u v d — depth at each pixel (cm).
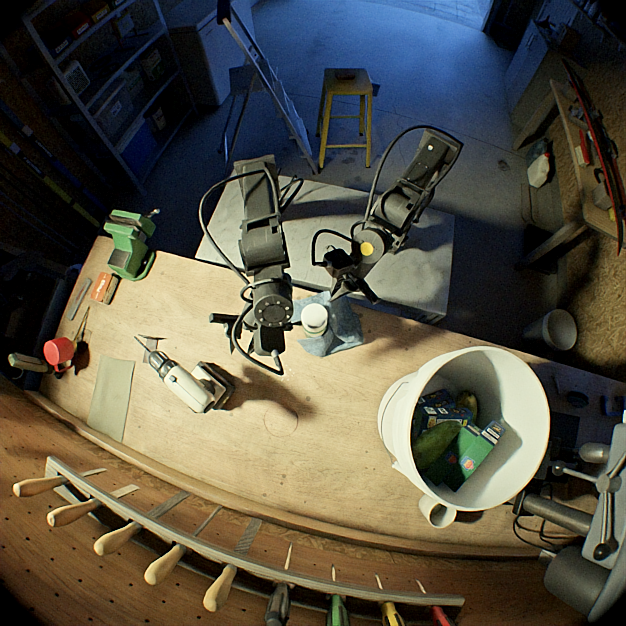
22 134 112.5
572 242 175.9
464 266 192.0
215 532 50.3
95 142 164.0
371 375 85.7
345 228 102.8
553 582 33.4
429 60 260.3
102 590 22.5
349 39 270.0
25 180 133.5
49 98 124.1
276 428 81.8
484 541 70.6
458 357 59.6
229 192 107.5
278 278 47.3
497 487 49.4
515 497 61.9
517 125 233.2
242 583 34.8
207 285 93.4
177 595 28.3
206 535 47.9
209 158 218.3
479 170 215.3
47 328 87.8
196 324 90.0
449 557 64.2
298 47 264.4
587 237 159.0
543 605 33.1
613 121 127.0
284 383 85.3
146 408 82.9
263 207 50.8
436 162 58.9
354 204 105.5
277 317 47.6
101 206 196.4
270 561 45.7
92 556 27.8
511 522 71.8
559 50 149.2
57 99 119.2
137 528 35.8
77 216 189.4
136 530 35.4
